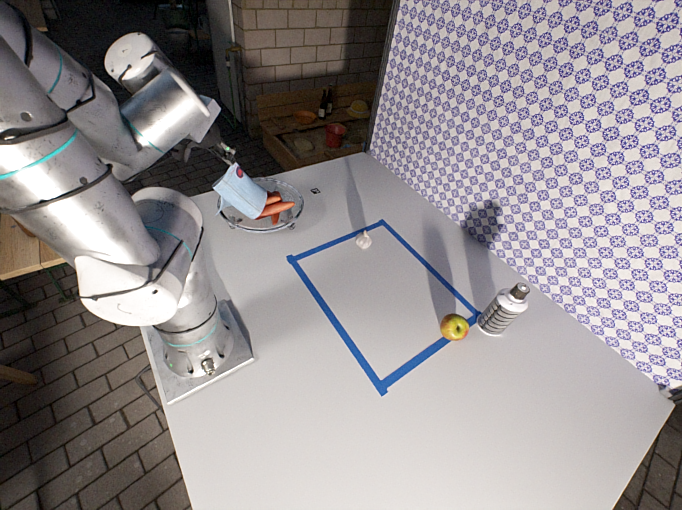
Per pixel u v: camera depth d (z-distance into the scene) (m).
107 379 1.376
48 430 1.224
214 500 0.595
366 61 3.016
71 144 0.322
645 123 0.710
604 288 0.890
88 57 3.761
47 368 1.376
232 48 2.395
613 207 0.810
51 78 0.387
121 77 0.552
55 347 1.440
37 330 1.484
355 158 1.495
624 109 0.731
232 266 0.977
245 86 2.604
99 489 1.123
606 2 0.697
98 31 4.429
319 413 0.718
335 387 0.761
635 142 0.734
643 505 1.272
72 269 1.732
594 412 0.789
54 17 4.575
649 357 0.856
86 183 0.338
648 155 0.724
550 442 0.730
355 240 1.079
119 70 0.552
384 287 0.986
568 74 0.795
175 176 2.392
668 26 0.636
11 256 1.196
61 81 0.398
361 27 2.766
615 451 0.732
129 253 0.396
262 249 1.038
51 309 1.562
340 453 0.669
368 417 0.724
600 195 0.825
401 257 1.083
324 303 0.921
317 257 1.041
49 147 0.303
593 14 0.721
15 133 0.280
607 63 0.729
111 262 0.387
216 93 3.471
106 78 3.428
